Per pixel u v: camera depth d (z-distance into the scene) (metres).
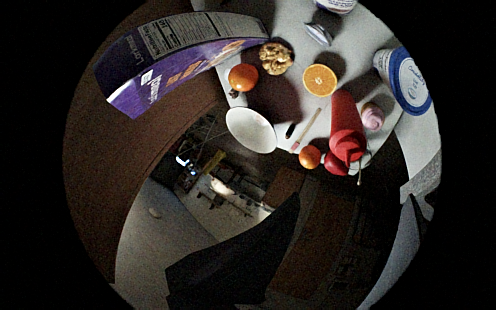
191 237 1.954
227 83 0.307
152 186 2.652
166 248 1.010
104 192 0.095
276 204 1.631
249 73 0.194
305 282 0.744
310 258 0.987
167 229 1.526
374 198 0.998
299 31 0.094
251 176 3.722
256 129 0.398
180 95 0.257
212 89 0.346
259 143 0.397
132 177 0.193
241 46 0.133
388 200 0.741
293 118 0.296
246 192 3.546
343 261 0.733
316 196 1.525
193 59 0.091
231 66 0.243
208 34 0.060
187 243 1.604
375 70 0.054
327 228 1.181
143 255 0.508
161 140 0.260
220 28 0.063
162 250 0.895
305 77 0.159
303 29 0.086
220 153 3.217
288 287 0.759
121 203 0.153
